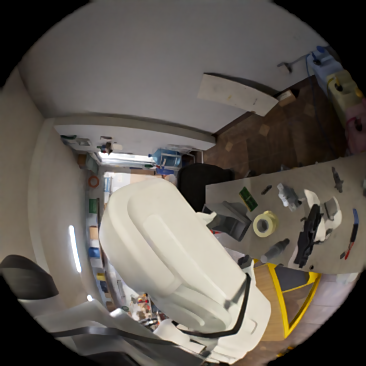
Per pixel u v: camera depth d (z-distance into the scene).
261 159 1.140
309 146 0.644
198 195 0.746
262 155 1.127
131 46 0.451
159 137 1.662
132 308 2.991
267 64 0.504
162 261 0.053
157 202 0.091
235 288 0.069
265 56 0.437
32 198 0.740
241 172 1.398
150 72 0.732
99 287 2.745
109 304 2.524
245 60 0.542
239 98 0.922
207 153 2.077
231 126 1.534
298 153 0.754
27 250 0.473
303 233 0.100
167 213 0.089
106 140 1.879
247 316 0.051
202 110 1.255
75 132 1.238
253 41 0.346
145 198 0.083
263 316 0.051
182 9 0.185
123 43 0.406
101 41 0.321
